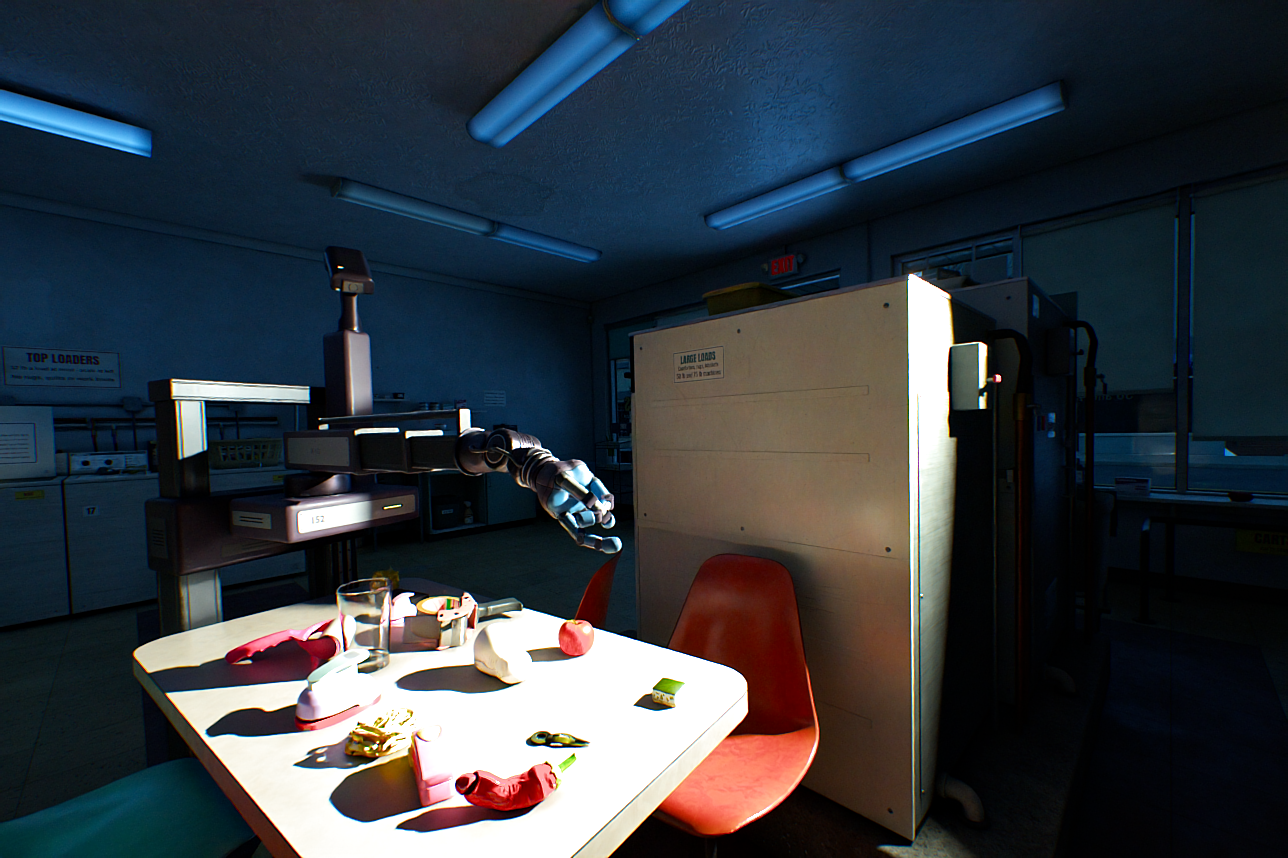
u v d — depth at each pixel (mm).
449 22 2321
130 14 2233
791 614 1266
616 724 756
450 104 2904
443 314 6049
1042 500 1843
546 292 6970
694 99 2915
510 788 590
